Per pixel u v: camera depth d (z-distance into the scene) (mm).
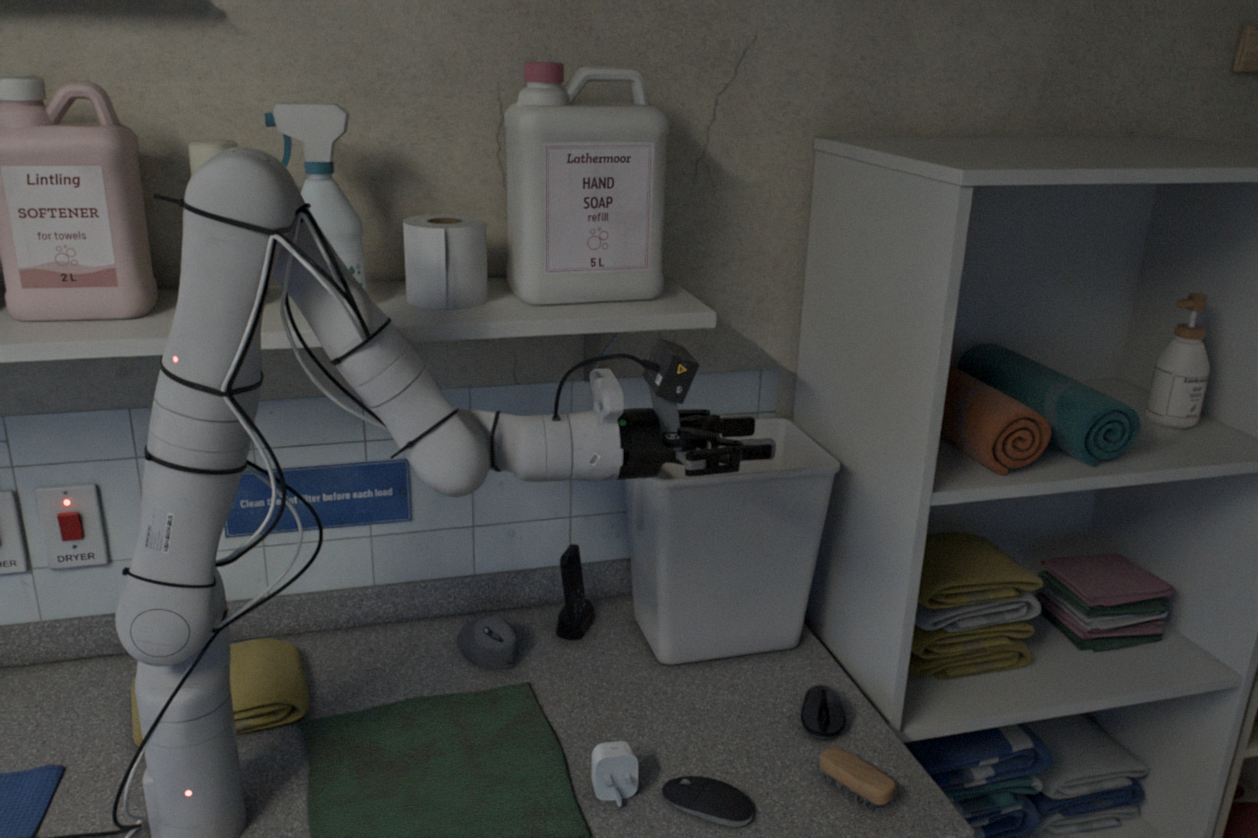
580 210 1291
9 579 1430
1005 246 1663
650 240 1331
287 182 940
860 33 1493
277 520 1031
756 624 1507
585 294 1326
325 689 1425
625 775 1222
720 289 1567
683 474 1583
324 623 1558
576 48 1396
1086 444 1408
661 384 1069
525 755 1299
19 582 1435
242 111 1314
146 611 1014
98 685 1421
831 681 1473
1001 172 1189
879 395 1399
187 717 1076
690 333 1578
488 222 1442
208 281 924
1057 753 1784
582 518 1633
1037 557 1899
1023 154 1357
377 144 1370
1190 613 1693
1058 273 1707
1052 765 1761
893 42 1510
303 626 1551
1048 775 1748
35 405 1365
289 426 1462
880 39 1504
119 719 1353
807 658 1526
